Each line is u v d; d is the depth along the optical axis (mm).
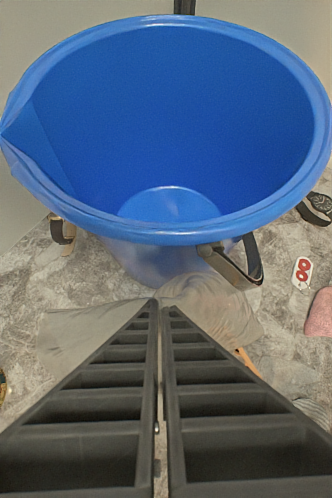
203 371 77
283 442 57
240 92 281
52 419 65
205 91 304
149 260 238
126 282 405
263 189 286
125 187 432
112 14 344
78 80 254
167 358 80
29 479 55
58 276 409
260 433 56
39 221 452
